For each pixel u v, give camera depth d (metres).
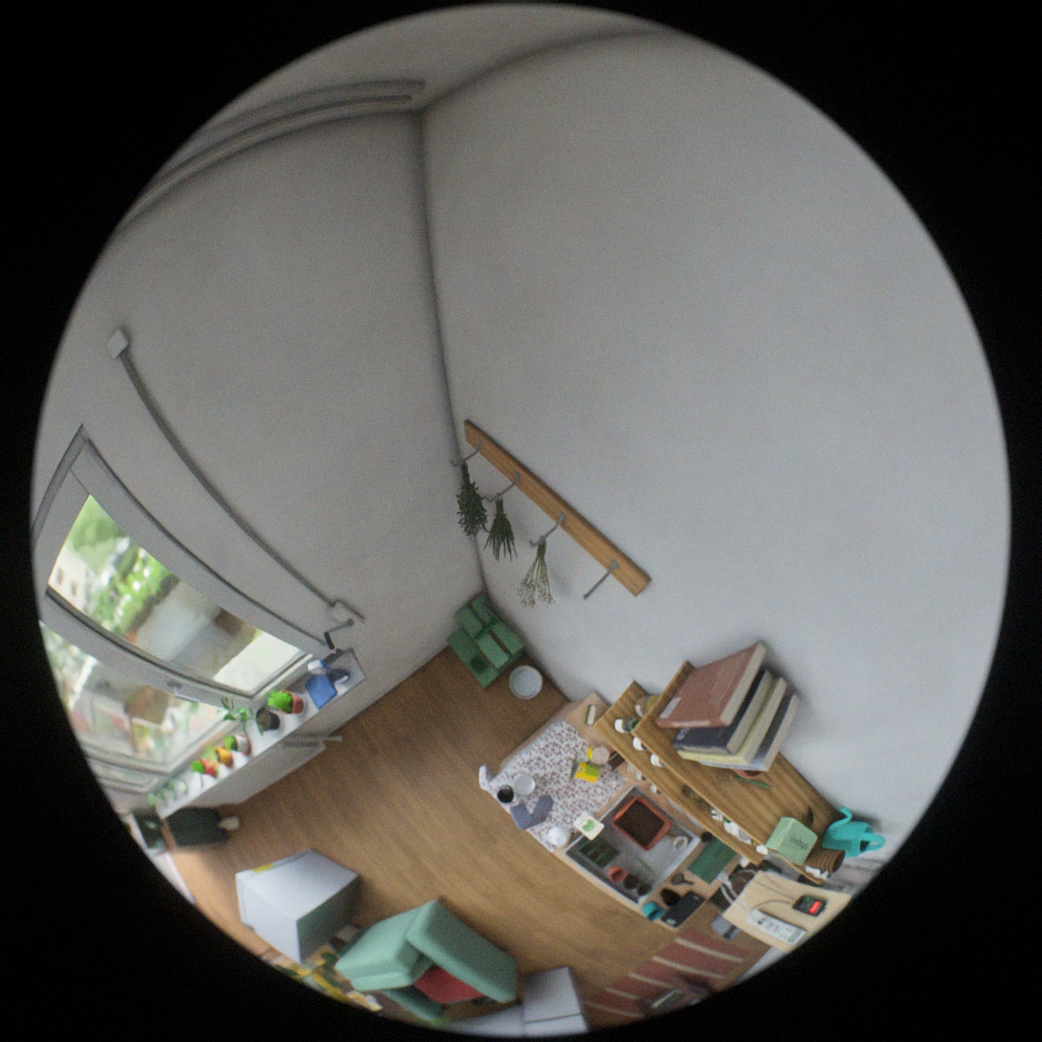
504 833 1.278
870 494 0.151
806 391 0.176
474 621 1.690
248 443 0.445
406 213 0.373
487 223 0.333
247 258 0.229
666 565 0.475
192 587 0.461
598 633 0.862
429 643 1.796
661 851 0.723
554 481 0.619
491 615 1.713
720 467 0.306
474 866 1.112
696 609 0.462
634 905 0.549
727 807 0.344
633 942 0.583
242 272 0.240
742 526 0.315
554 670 1.689
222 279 0.217
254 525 0.552
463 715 1.754
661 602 0.537
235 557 0.540
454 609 1.734
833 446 0.174
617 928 0.712
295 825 1.043
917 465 0.091
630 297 0.273
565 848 0.790
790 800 0.301
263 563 0.624
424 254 0.468
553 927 0.777
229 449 0.413
